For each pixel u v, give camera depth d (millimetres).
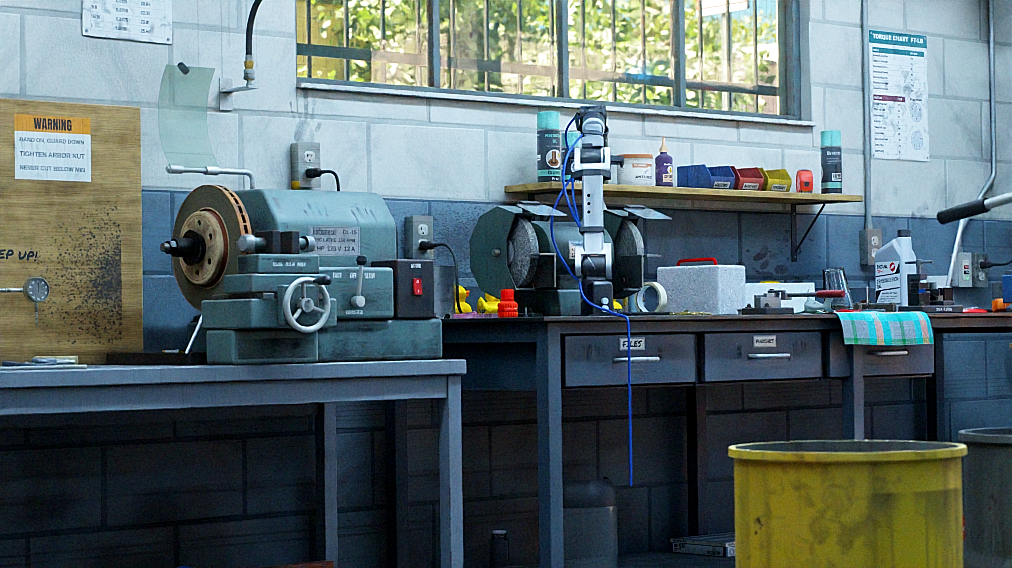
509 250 5589
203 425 5496
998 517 3724
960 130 7518
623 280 5773
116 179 5303
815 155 7027
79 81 5288
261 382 4929
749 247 6814
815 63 7035
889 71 7270
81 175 5241
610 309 5554
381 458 5859
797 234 6961
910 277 6422
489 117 6133
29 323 5142
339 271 5114
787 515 3311
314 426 5718
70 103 5226
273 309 4851
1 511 5128
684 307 6204
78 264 5231
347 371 5067
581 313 5582
